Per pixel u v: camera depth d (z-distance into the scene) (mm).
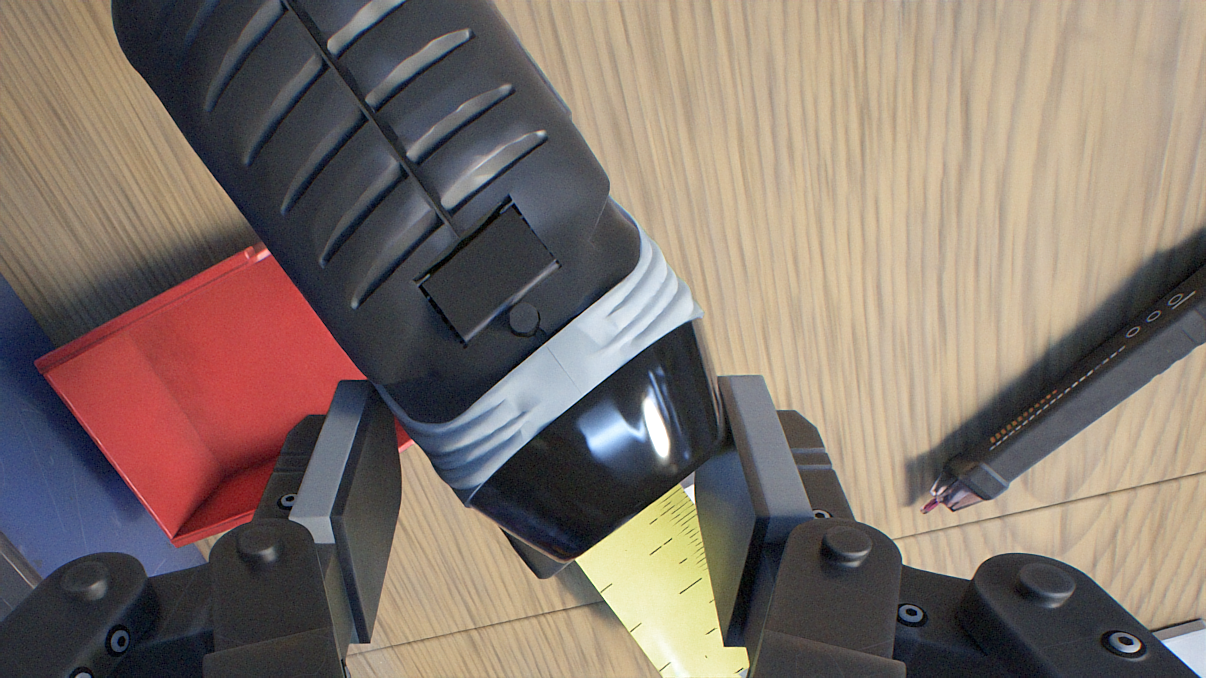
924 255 333
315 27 89
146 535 470
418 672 552
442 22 90
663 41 302
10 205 386
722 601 108
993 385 362
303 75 91
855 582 81
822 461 104
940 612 85
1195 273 315
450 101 89
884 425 383
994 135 304
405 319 96
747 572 97
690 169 327
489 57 91
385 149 90
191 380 425
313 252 96
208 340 408
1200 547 397
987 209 319
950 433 380
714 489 114
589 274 91
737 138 317
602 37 304
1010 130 302
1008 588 79
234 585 85
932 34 288
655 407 92
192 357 416
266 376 416
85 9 328
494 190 91
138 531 465
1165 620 426
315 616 81
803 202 328
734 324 364
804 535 86
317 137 92
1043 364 353
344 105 90
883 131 308
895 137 309
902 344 357
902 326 352
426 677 554
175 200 371
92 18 330
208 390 428
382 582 118
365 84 90
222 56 92
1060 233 320
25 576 316
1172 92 289
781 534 92
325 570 94
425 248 93
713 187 330
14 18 335
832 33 292
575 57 309
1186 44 281
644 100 314
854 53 295
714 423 97
